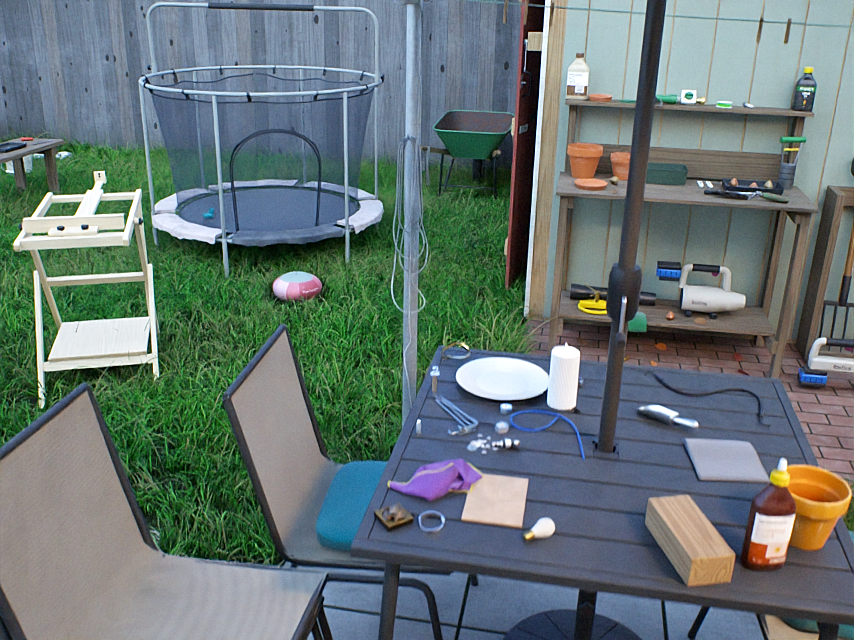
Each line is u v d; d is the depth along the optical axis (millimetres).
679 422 2116
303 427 2379
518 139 4690
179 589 1881
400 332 4271
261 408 2128
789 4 3861
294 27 7752
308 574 1906
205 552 2707
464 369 2374
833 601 1537
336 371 3863
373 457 3261
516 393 2273
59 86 8410
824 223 4099
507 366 2414
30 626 1589
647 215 4345
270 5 5166
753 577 1596
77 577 1738
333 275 4992
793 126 4014
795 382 4013
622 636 2381
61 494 1725
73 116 8502
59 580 1685
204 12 7857
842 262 4245
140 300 4610
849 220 4163
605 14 4028
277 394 2238
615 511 1794
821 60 3922
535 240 4507
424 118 7837
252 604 1826
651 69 1680
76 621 1715
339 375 3764
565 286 4576
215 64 8025
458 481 1852
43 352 3680
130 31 8060
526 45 4357
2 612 1521
